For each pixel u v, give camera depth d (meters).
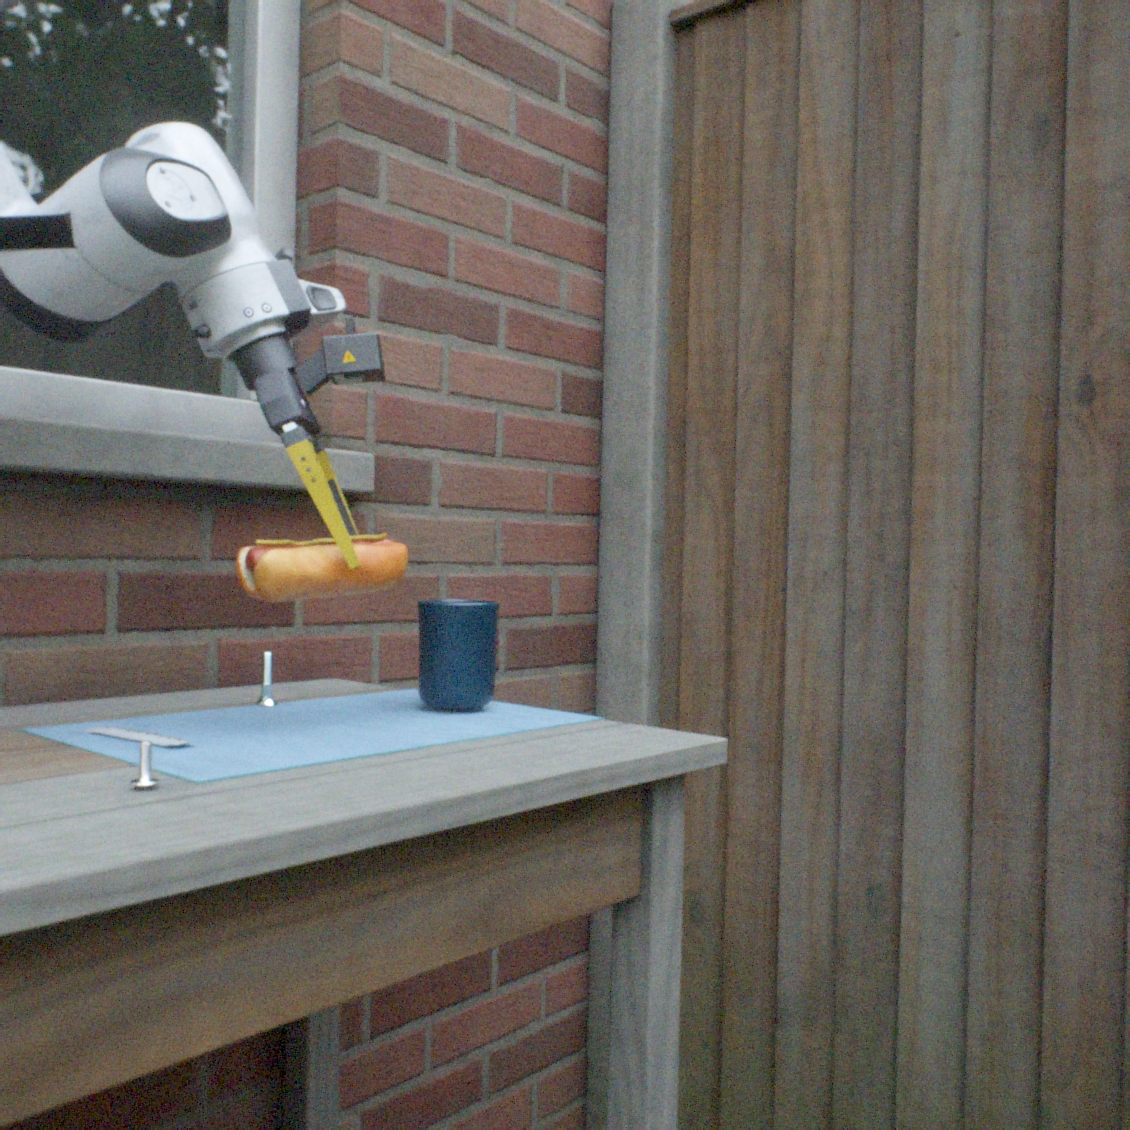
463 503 1.470
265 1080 1.255
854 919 1.434
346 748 0.840
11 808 0.631
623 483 1.652
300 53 1.355
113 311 0.860
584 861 0.855
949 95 1.364
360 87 1.326
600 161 1.672
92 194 0.785
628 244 1.651
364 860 0.691
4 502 1.025
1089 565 1.251
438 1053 1.458
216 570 1.193
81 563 1.081
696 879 1.600
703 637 1.597
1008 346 1.312
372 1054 1.373
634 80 1.646
